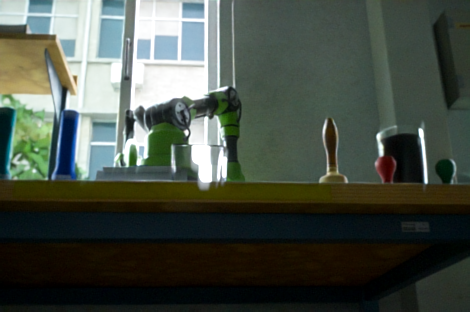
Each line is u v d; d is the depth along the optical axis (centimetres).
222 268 119.7
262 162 163.3
